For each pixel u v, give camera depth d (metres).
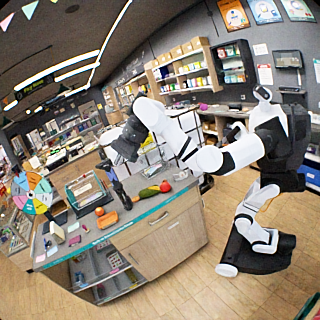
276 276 0.919
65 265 1.073
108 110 9.771
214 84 2.435
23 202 0.852
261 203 0.820
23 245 1.427
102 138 1.998
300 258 0.927
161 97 4.041
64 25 1.399
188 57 2.795
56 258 0.722
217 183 2.332
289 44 1.146
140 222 0.961
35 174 0.867
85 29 1.850
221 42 2.009
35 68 2.283
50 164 2.320
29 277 1.401
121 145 0.578
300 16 0.679
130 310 1.037
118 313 1.014
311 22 0.600
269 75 1.687
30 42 1.277
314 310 0.248
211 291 1.055
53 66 2.797
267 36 1.334
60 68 3.201
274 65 1.534
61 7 0.929
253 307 0.772
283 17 0.920
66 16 1.193
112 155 1.533
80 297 0.902
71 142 2.822
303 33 0.851
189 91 3.319
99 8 1.364
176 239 1.184
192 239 1.292
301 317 0.384
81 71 4.535
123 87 5.829
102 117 10.292
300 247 1.019
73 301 1.132
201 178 2.141
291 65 1.274
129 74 4.747
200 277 1.213
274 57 1.414
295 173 0.680
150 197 1.040
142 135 0.545
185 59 2.895
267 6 0.966
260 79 1.849
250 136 0.470
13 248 1.371
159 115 0.468
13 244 1.459
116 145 0.581
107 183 2.893
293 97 1.543
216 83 2.450
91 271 1.057
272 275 0.948
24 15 0.611
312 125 1.182
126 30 2.574
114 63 5.385
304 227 1.168
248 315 0.725
